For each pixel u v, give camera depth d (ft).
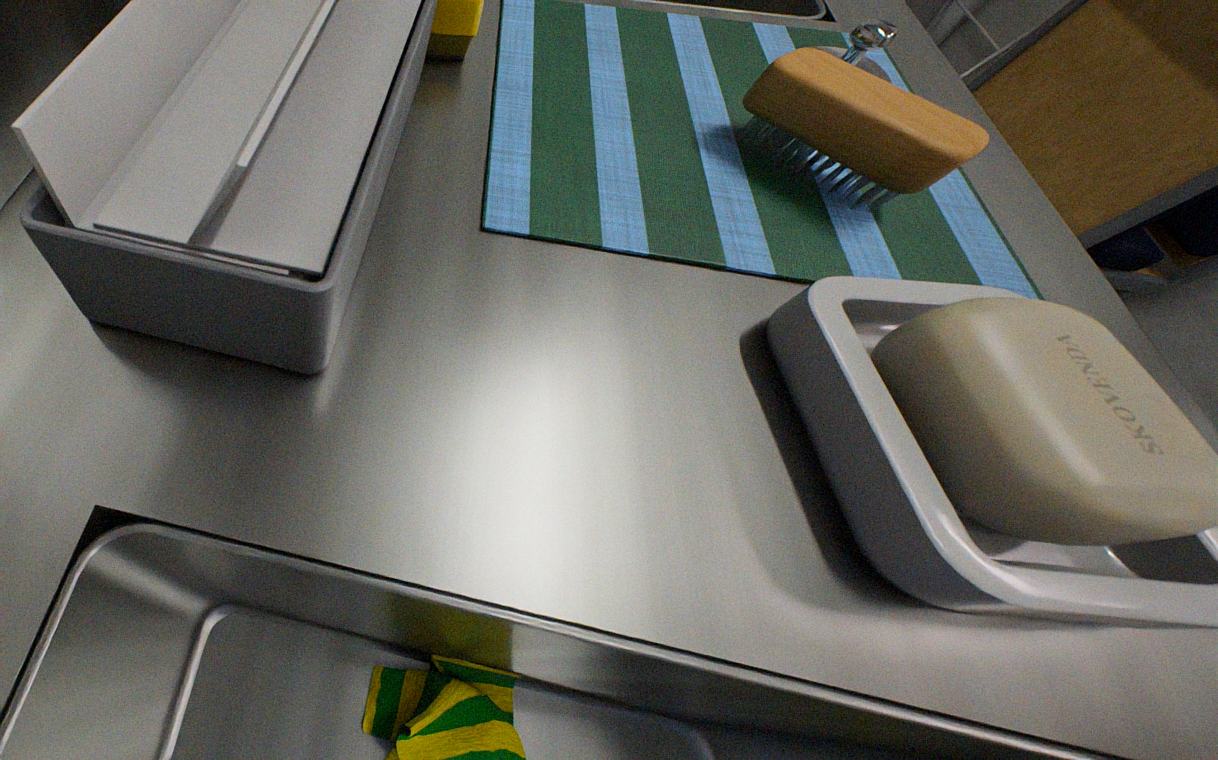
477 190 0.739
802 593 0.465
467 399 0.566
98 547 0.486
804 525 0.497
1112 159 2.981
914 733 0.460
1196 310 3.173
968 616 0.456
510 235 0.694
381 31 0.692
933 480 0.443
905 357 0.499
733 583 0.470
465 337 0.608
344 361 0.591
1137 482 0.383
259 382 0.576
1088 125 3.120
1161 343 3.283
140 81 0.559
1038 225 0.706
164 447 0.536
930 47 0.939
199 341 0.574
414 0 0.736
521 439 0.542
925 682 0.430
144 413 0.556
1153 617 0.390
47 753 0.479
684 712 0.771
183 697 0.890
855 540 0.482
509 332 0.612
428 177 0.753
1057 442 0.407
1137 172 2.869
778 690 0.435
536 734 0.869
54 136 0.454
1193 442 0.393
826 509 0.505
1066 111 3.240
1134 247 3.048
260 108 0.603
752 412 0.559
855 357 0.507
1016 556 0.456
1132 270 3.126
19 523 0.496
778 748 0.734
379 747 0.859
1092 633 0.449
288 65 0.521
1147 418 0.404
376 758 0.851
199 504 0.506
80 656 0.507
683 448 0.537
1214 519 0.373
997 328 0.458
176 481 0.517
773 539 0.490
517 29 0.954
